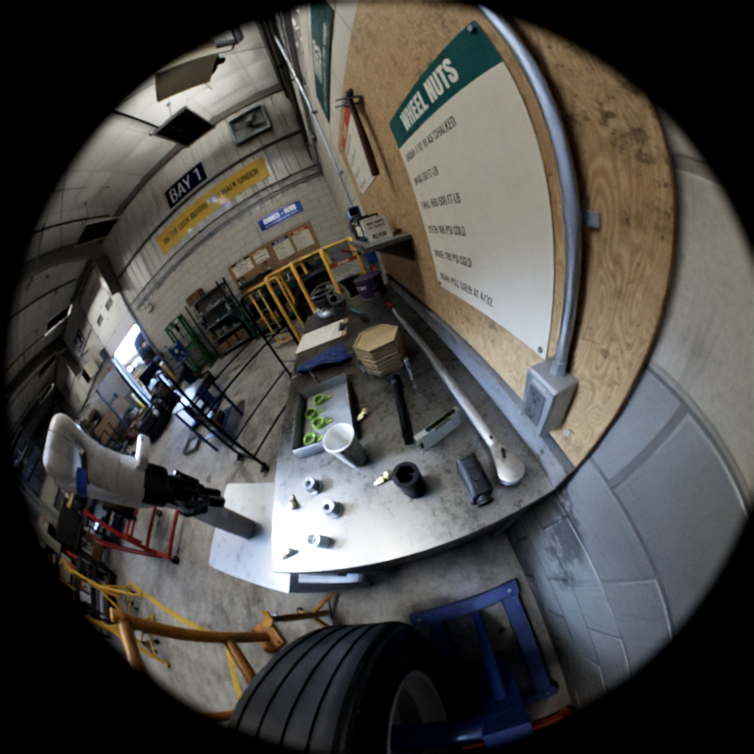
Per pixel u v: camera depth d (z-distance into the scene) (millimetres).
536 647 310
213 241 3579
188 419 3160
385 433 585
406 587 843
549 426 275
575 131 53
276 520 462
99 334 3051
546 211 155
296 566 359
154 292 3585
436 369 658
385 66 116
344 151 784
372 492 468
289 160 2960
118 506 762
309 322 1465
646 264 78
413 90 148
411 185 424
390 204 652
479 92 86
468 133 162
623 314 126
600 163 59
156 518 1501
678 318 70
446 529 359
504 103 81
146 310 3674
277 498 515
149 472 188
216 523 480
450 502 399
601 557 196
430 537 357
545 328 259
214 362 5109
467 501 388
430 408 600
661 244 53
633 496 147
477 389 594
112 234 1779
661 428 110
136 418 4304
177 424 3226
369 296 1384
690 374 67
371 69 140
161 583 769
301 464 585
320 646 240
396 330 732
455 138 189
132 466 163
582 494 275
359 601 820
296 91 897
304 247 4400
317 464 571
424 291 796
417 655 319
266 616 460
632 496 149
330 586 603
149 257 2959
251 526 603
